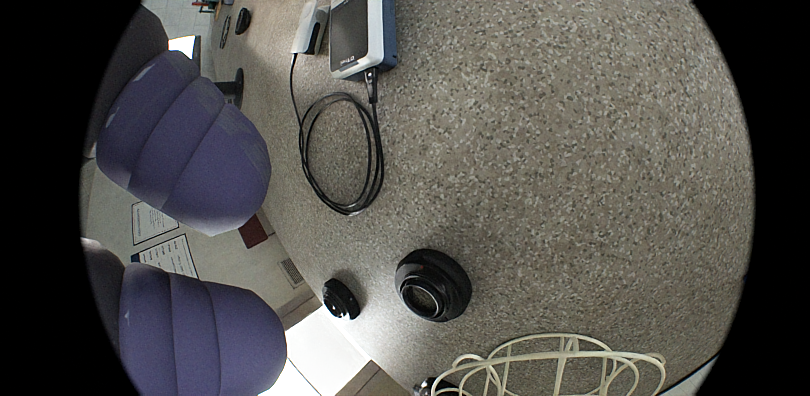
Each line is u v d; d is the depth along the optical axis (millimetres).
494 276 151
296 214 305
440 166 151
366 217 210
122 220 632
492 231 143
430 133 148
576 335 119
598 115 86
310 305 1515
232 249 1380
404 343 248
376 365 1429
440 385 221
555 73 93
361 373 1317
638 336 87
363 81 166
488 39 106
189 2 665
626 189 86
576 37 77
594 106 86
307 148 236
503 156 125
